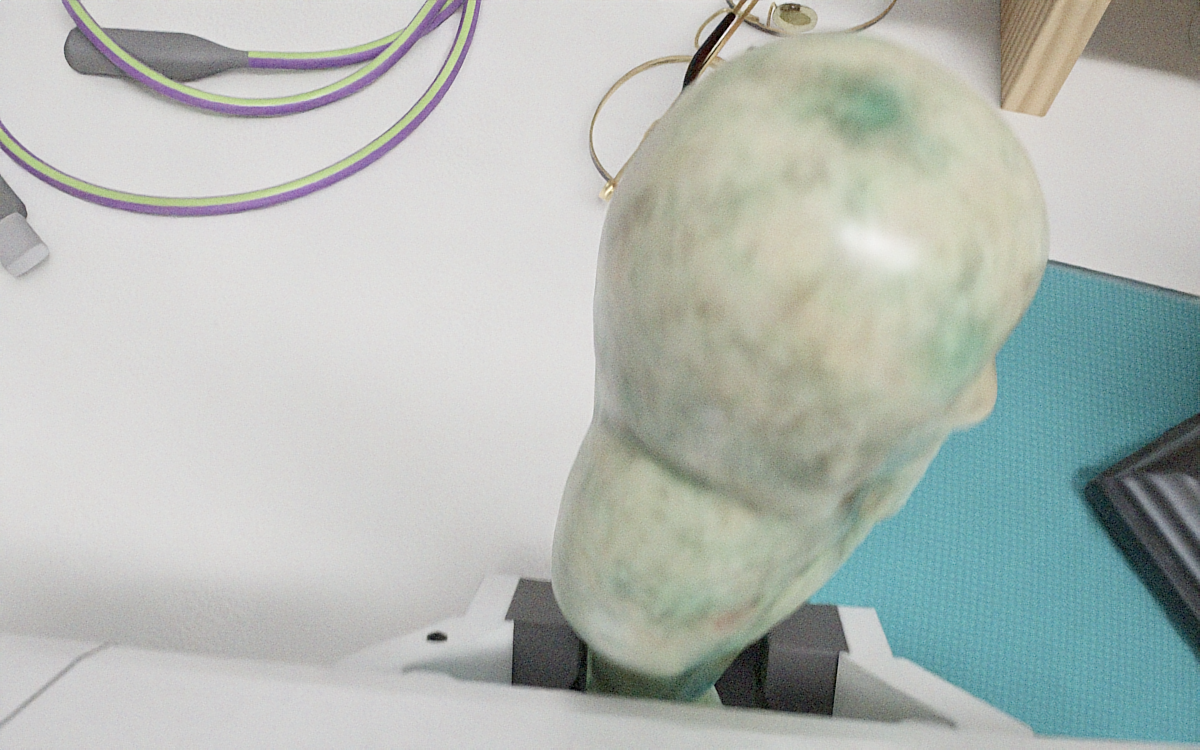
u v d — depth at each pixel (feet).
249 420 0.816
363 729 0.310
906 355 0.184
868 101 0.186
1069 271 0.883
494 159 0.930
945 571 0.763
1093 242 0.899
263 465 0.800
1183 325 0.860
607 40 0.992
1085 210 0.914
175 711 0.315
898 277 0.180
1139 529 0.743
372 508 0.785
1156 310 0.866
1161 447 0.761
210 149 0.930
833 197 0.180
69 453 0.802
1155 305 0.869
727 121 0.190
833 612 0.472
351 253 0.884
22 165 0.908
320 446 0.807
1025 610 0.751
